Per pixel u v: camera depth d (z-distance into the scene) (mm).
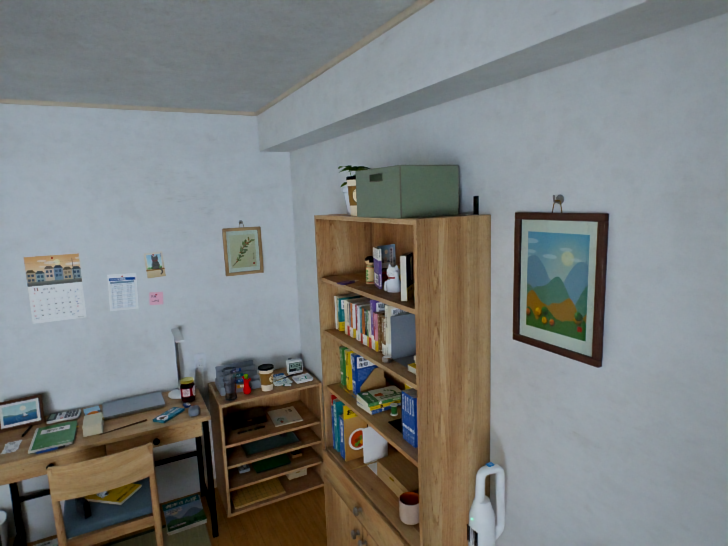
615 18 884
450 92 1470
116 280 2710
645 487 1113
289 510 2857
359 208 1674
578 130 1177
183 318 2904
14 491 2545
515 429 1481
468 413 1532
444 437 1496
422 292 1393
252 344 3125
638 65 1030
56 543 2617
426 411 1451
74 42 1604
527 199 1346
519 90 1332
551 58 1134
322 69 1992
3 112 2388
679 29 950
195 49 1720
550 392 1341
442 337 1447
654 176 1023
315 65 1978
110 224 2664
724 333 933
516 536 1526
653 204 1031
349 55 1783
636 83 1038
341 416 2089
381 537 1723
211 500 2613
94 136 2581
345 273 2141
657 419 1071
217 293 2982
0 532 2414
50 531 2701
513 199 1393
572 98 1184
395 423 1770
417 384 1436
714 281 939
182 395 2712
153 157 2726
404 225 1920
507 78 1316
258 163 3008
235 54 1794
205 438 2559
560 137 1226
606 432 1192
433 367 1444
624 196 1088
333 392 2091
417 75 1416
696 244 962
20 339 2530
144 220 2742
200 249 2904
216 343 3015
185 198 2831
